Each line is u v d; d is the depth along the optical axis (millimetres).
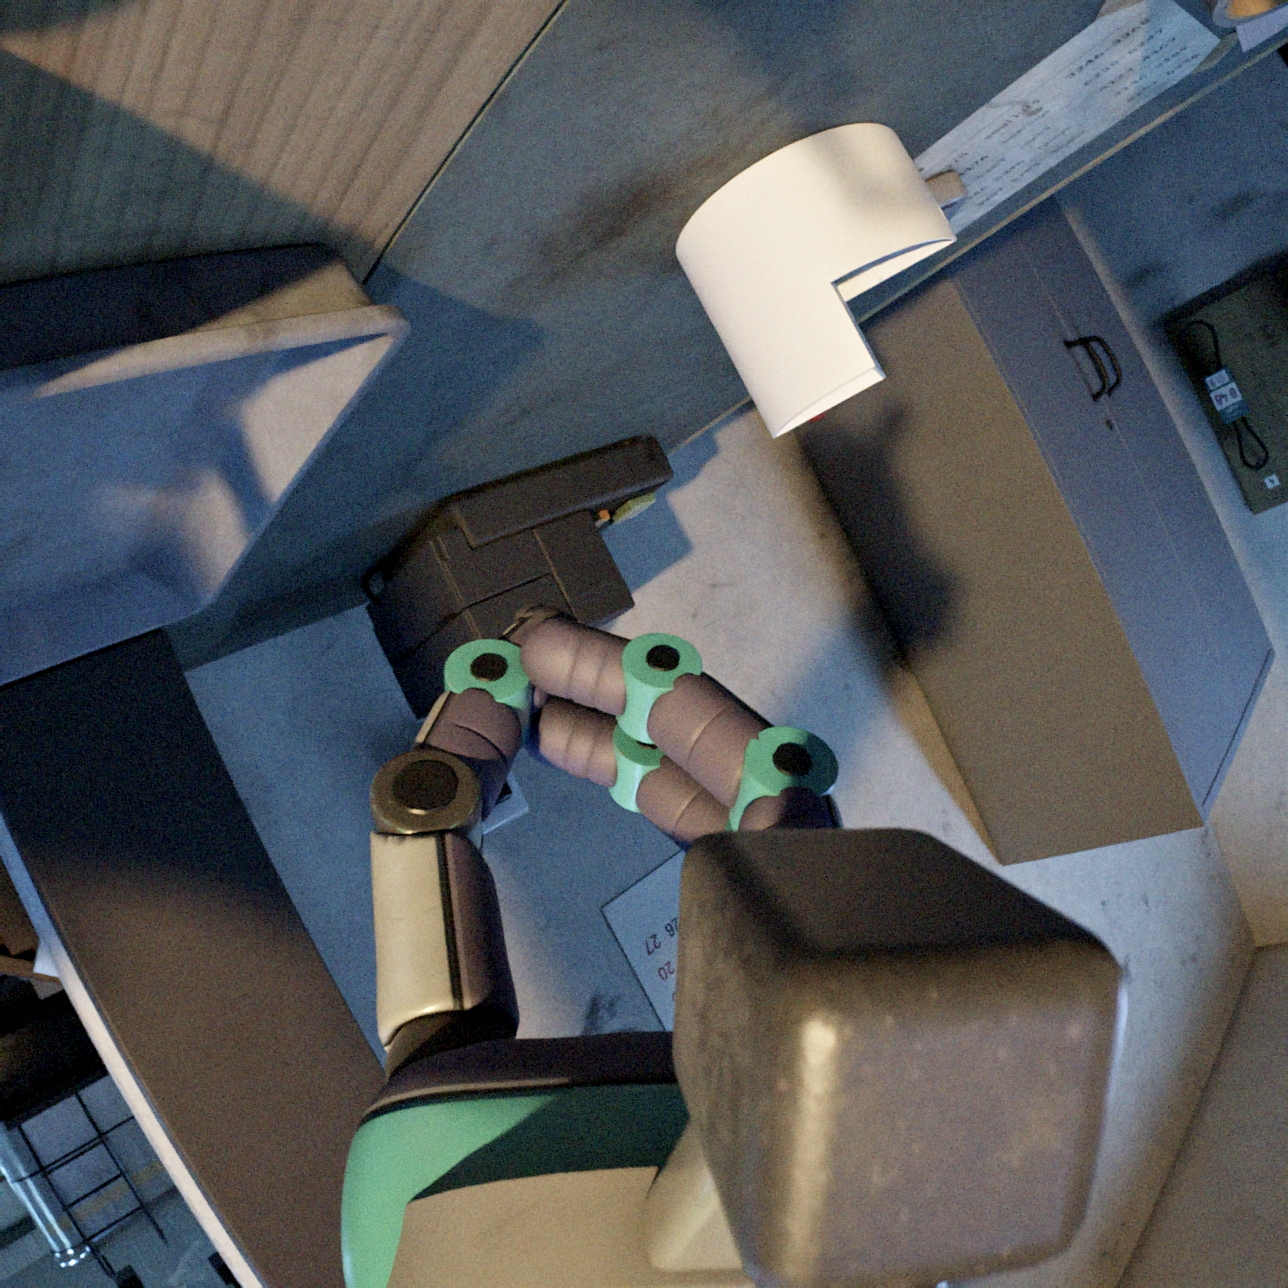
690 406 911
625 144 364
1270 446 1976
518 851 1098
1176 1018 1960
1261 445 1938
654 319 604
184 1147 598
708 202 454
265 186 276
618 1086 97
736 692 1396
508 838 1095
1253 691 1734
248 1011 662
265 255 305
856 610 1637
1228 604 1780
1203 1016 2052
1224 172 1847
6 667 465
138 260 275
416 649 852
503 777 155
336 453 553
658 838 1228
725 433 1568
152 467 422
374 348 343
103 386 329
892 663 1655
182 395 372
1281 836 2243
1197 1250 1519
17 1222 11888
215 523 489
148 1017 616
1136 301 2095
